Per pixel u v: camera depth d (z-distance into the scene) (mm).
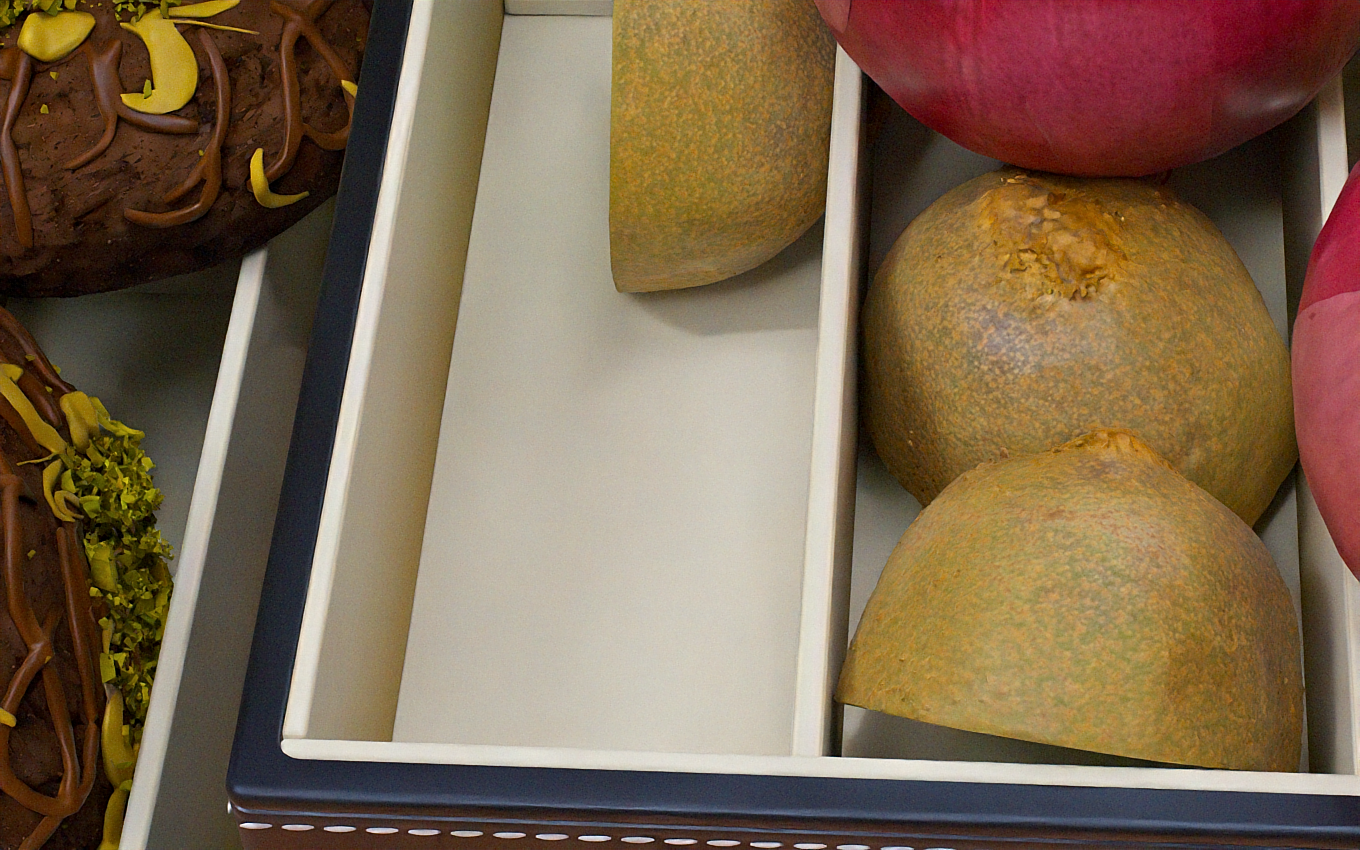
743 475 441
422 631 429
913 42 393
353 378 397
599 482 442
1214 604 362
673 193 428
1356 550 350
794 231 442
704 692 420
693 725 417
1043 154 403
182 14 469
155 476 535
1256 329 407
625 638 426
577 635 427
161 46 467
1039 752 412
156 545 452
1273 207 466
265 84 470
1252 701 364
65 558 423
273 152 469
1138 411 398
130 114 464
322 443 391
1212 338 401
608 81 489
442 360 451
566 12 497
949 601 364
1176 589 359
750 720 417
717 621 427
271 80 469
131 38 468
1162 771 356
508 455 446
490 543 437
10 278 470
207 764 454
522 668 424
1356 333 340
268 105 468
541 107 486
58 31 465
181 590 446
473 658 425
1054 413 399
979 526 368
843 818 355
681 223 431
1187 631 358
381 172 418
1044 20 382
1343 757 368
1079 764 410
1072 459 372
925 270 410
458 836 364
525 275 466
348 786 361
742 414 448
